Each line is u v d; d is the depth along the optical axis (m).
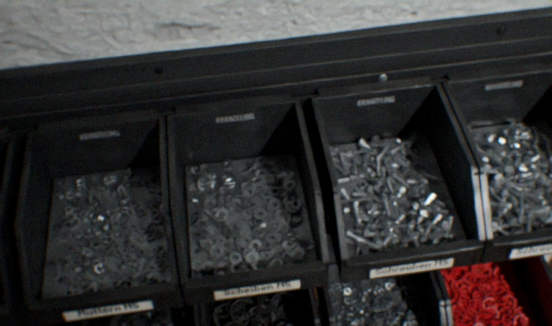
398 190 0.664
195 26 0.622
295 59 0.658
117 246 0.632
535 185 0.677
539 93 0.709
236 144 0.700
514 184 0.671
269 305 0.836
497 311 0.832
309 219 0.669
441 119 0.673
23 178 0.614
